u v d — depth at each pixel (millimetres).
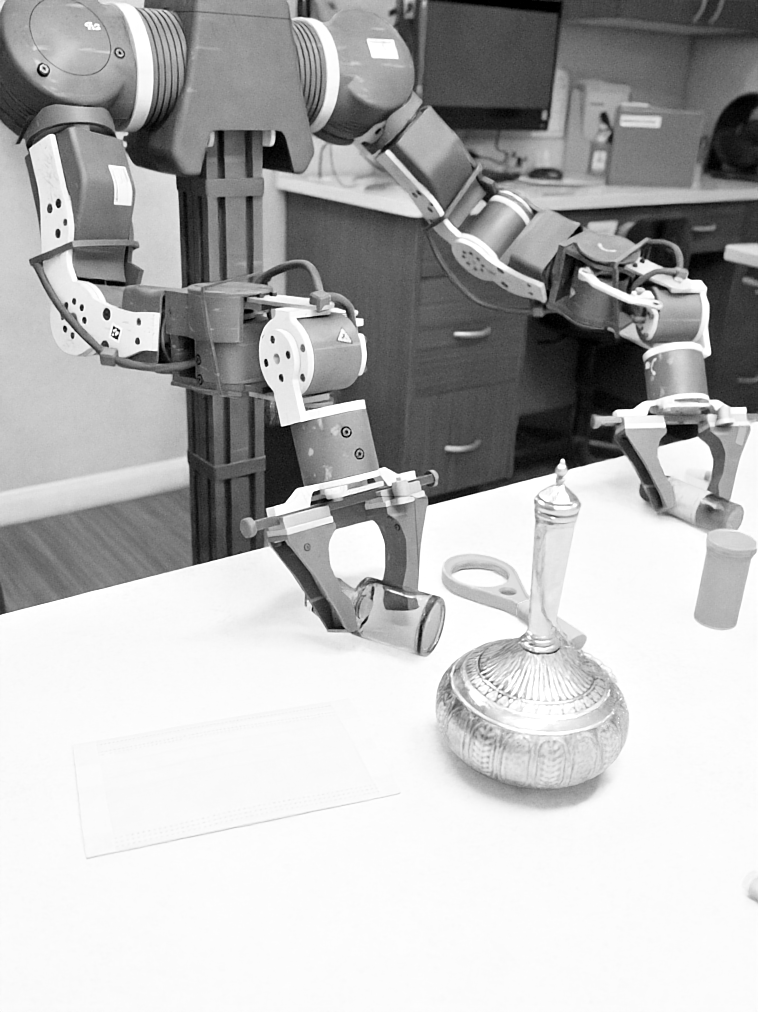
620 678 682
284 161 968
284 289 2968
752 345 3421
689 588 809
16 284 2501
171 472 2950
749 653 719
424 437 2659
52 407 2673
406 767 584
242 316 708
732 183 3229
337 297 685
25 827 526
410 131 985
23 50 761
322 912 481
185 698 639
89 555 2555
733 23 3221
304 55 903
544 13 2942
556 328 2933
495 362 2716
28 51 762
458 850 523
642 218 2726
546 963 458
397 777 576
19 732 600
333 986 442
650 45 3490
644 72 3520
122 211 814
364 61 944
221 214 934
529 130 3073
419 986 444
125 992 435
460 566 817
